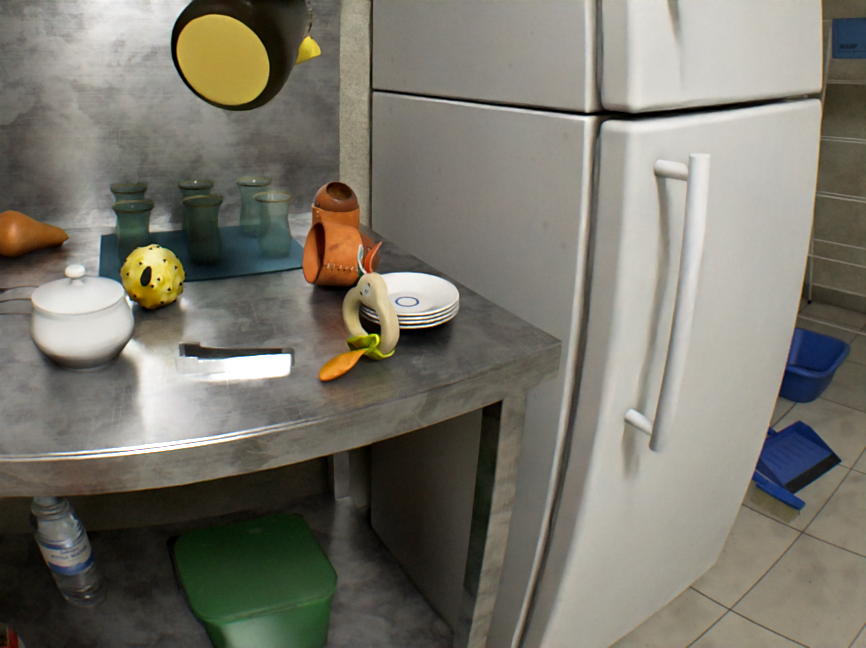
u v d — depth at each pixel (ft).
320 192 2.875
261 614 1.647
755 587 2.160
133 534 2.583
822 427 3.769
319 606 1.817
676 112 2.123
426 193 2.845
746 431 2.294
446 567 2.484
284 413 1.297
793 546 2.413
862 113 6.255
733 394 2.151
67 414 1.159
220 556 1.982
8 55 2.581
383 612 2.153
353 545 2.721
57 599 1.844
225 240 2.700
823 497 2.812
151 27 2.931
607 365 1.706
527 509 1.968
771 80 2.152
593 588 1.775
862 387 4.161
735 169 2.004
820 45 2.454
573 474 1.767
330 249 2.072
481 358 1.598
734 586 2.255
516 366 1.587
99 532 2.527
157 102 2.944
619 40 1.747
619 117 1.953
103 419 1.170
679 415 1.919
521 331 1.769
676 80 1.792
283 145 3.269
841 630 1.328
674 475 1.962
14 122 2.592
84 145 2.761
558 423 1.882
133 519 2.759
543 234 2.051
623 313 1.696
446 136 2.686
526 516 1.966
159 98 2.949
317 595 1.790
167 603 2.053
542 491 1.904
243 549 2.052
